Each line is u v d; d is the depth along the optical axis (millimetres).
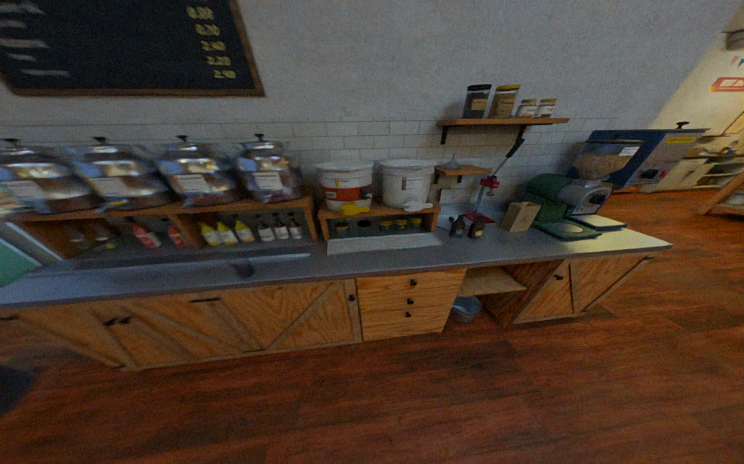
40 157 757
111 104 842
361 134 1018
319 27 776
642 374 1154
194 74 807
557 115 1076
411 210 967
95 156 740
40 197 780
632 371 1169
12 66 736
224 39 758
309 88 888
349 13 762
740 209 2882
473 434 938
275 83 863
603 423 965
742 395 1056
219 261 899
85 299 741
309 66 842
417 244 1007
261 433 953
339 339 1220
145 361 1106
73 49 728
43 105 819
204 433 957
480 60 899
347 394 1090
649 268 2020
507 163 1216
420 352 1290
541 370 1182
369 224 1059
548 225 1142
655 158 903
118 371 1216
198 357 1149
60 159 789
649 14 870
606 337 1362
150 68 782
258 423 986
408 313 1105
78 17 685
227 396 1091
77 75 770
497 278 1266
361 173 885
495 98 907
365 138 1032
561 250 954
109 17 693
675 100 3618
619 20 871
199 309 885
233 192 916
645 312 1540
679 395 1061
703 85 3514
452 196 1316
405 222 1137
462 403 1045
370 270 840
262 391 1109
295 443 920
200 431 963
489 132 1088
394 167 893
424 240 1043
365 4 753
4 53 714
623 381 1124
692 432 931
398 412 1016
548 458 865
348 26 783
